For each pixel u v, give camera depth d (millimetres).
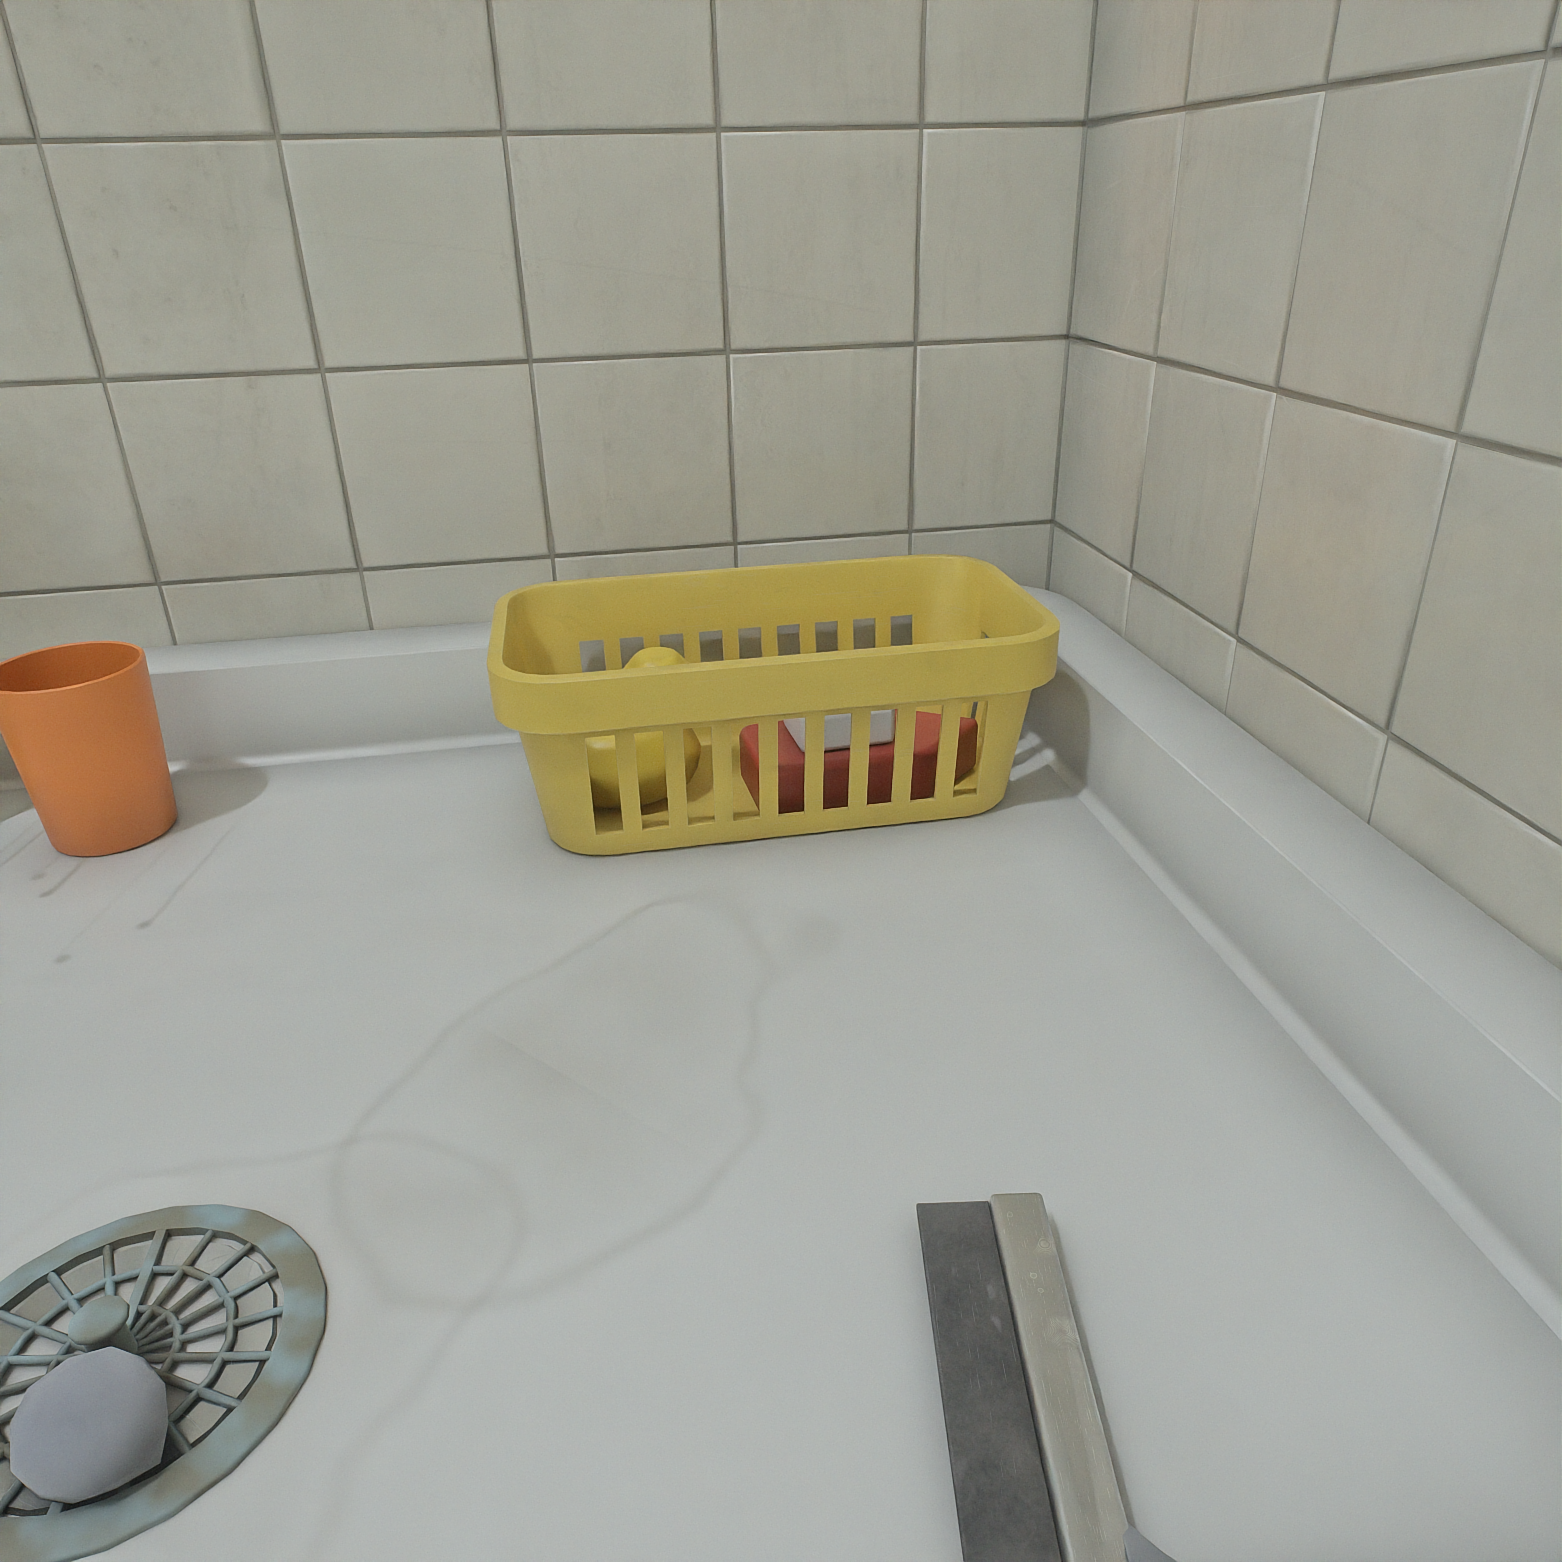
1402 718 430
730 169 616
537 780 543
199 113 564
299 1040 440
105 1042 442
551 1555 270
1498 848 390
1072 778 618
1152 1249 344
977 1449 282
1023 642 528
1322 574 469
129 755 558
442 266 612
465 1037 440
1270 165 476
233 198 582
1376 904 401
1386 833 446
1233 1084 407
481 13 567
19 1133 399
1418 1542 269
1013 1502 271
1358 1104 396
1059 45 617
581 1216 361
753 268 639
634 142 602
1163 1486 281
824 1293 333
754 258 637
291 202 589
